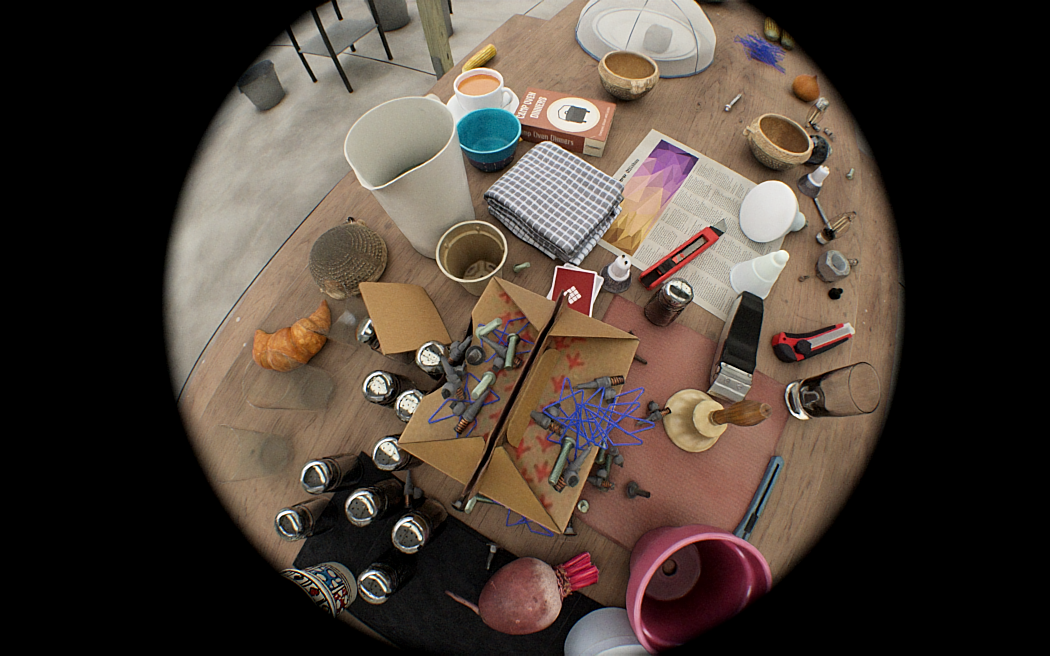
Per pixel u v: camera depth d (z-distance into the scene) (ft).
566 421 0.958
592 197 1.568
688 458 1.315
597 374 1.025
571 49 2.378
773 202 1.517
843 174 1.913
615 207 1.643
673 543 0.871
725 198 1.812
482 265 1.656
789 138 1.854
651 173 1.880
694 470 1.296
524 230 1.616
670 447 1.334
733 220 1.754
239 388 1.440
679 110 2.100
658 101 2.133
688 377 1.441
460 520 1.241
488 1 7.299
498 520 1.244
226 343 2.544
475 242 1.541
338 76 6.239
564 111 1.911
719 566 1.031
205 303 4.308
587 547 1.202
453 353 1.073
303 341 1.383
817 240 1.704
